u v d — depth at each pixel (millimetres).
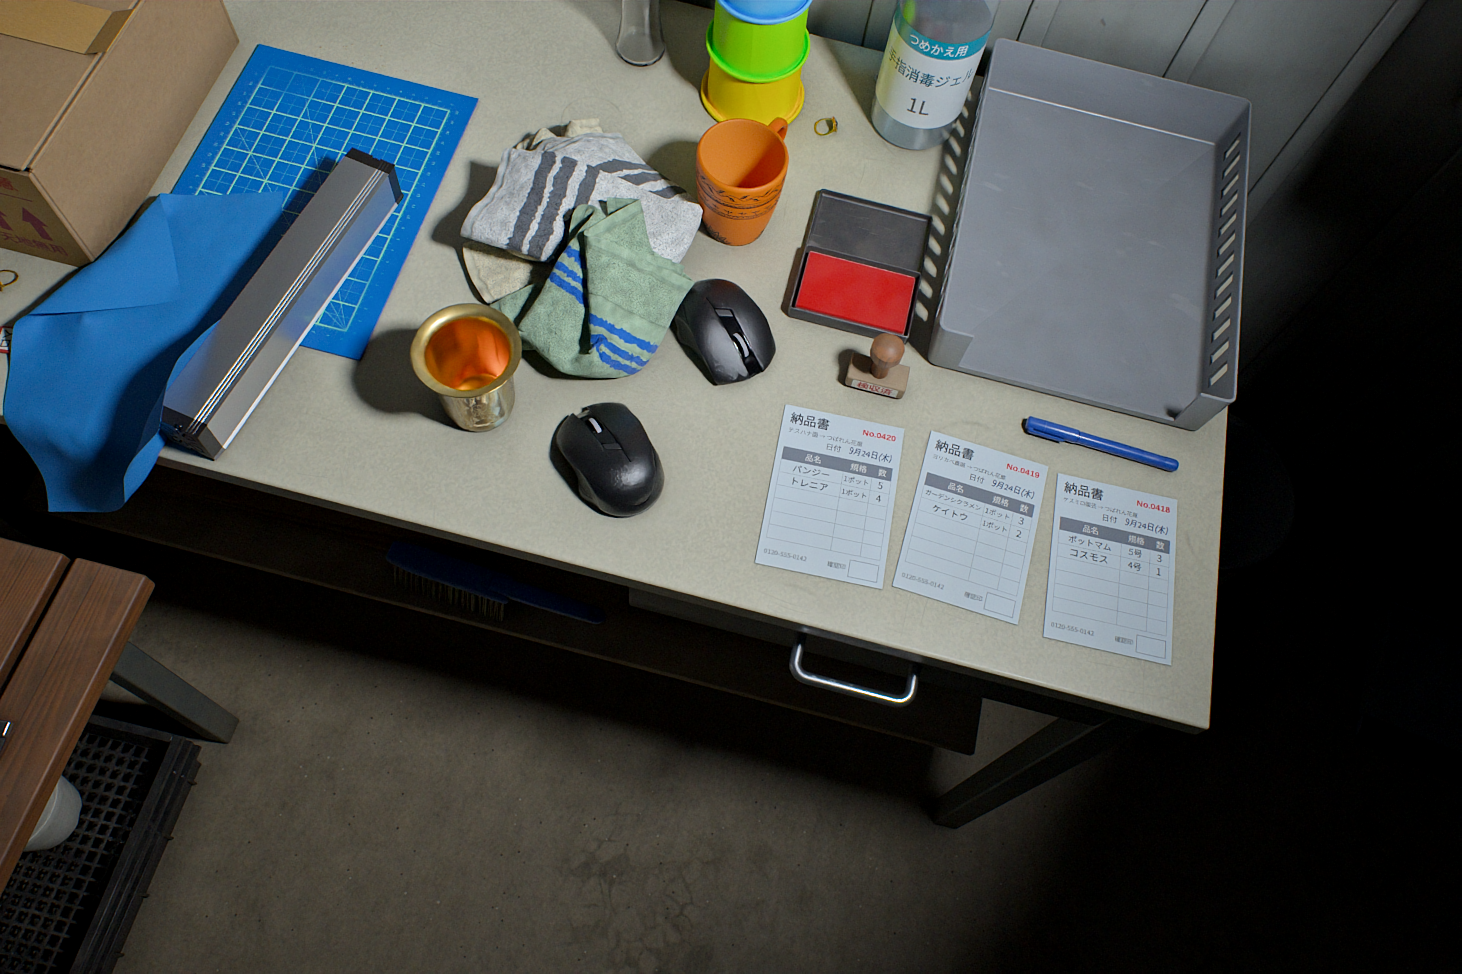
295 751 1541
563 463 950
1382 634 1719
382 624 1624
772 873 1529
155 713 1545
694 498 947
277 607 1621
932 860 1555
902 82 1053
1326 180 1218
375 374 969
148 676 1270
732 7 996
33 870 1448
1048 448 997
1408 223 1239
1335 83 1104
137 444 922
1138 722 978
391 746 1555
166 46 996
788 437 977
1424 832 1633
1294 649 1734
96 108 926
